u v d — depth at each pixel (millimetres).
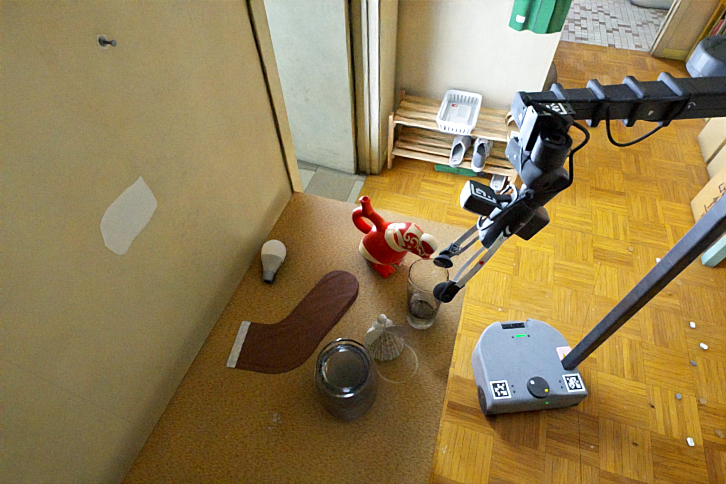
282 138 1012
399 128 2311
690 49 2891
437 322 860
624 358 1553
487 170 2072
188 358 849
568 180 552
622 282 1768
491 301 1730
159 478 688
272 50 867
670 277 895
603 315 1671
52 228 489
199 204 766
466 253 972
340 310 880
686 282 1757
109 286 598
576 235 1941
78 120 490
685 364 1528
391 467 690
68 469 596
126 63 536
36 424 527
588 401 1457
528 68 1863
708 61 614
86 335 577
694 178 2165
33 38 417
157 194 652
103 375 626
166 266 714
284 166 1085
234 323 872
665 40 2892
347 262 965
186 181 714
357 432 728
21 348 484
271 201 1058
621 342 1594
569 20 3411
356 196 2148
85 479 635
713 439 1359
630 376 1508
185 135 683
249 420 746
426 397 763
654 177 2177
